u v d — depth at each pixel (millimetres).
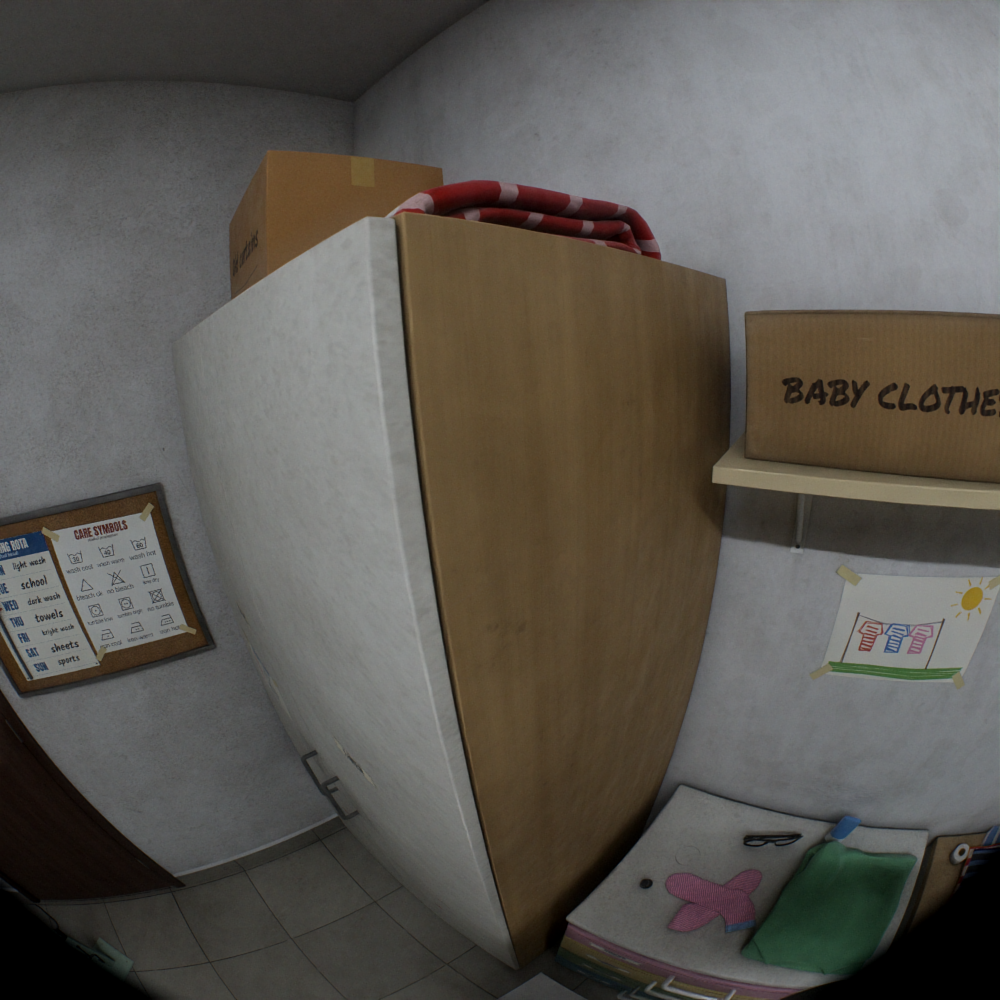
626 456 338
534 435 254
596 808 422
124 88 677
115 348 793
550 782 311
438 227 198
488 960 510
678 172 583
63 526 676
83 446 736
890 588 408
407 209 315
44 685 536
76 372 721
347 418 209
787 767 502
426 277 195
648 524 382
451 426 210
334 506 241
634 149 625
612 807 475
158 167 809
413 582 199
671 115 564
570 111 690
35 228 593
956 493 209
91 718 621
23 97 456
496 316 228
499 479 235
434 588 209
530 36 703
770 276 519
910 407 258
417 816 312
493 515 233
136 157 758
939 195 301
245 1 582
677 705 600
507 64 760
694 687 671
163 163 816
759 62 434
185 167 862
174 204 860
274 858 899
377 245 178
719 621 633
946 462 230
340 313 199
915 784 262
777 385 363
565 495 280
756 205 510
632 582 370
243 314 326
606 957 295
